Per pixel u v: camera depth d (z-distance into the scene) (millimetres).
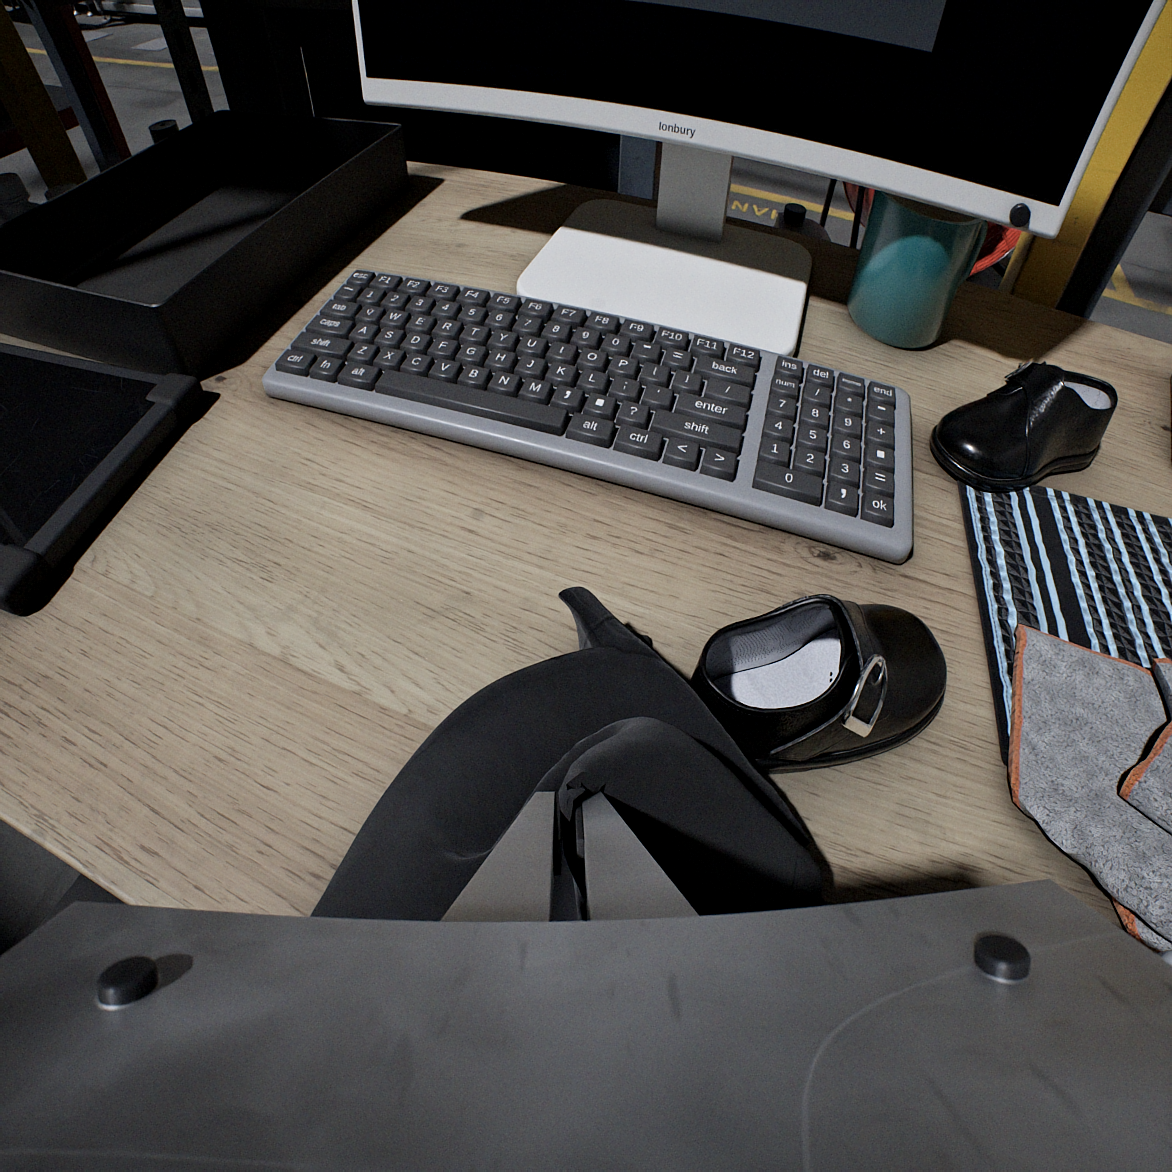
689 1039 59
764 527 379
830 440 401
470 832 228
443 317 460
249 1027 58
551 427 396
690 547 368
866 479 376
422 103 477
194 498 382
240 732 294
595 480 397
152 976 62
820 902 233
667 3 384
